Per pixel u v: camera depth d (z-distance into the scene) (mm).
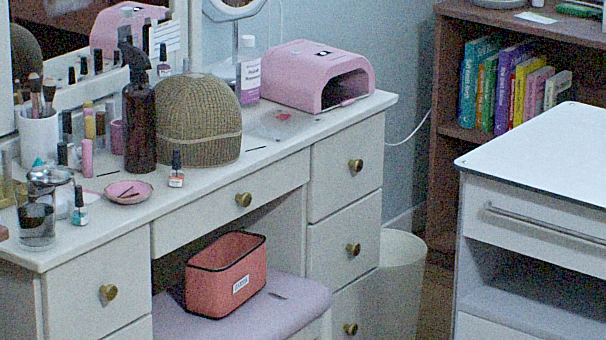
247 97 3282
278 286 3207
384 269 3657
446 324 4030
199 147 2948
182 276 3531
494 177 2655
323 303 3187
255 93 3293
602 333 2699
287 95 3291
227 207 2999
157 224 2834
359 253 3448
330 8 3944
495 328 2777
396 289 3689
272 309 3112
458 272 2788
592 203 2547
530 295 2836
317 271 3322
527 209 2658
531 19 3947
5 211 2771
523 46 4107
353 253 3377
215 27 3578
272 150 3069
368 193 3437
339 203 3329
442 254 4334
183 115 2928
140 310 2853
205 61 3578
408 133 4416
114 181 2909
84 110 3046
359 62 3319
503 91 4091
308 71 3266
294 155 3145
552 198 2619
